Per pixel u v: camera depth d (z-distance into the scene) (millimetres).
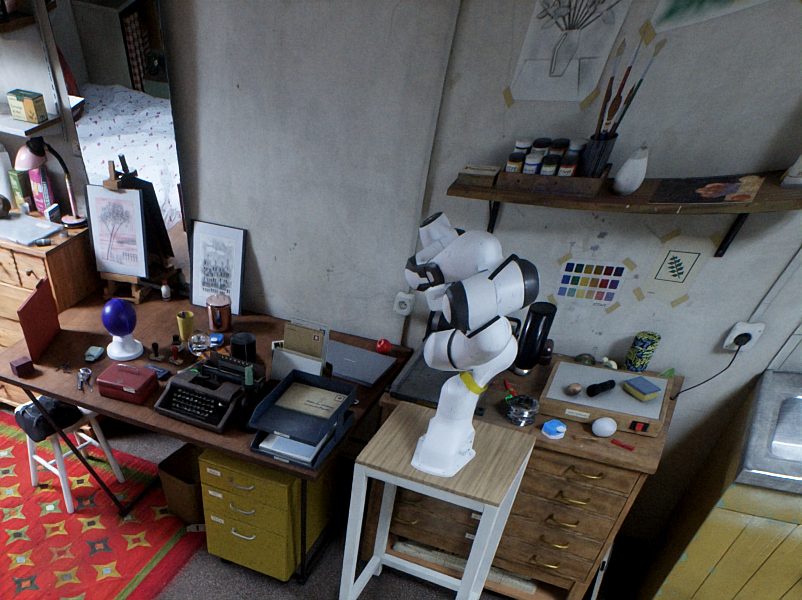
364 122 2469
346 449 3465
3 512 3409
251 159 2744
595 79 2143
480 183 2283
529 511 2510
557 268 2468
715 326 2374
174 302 3271
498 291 1594
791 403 2286
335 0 2319
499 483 2086
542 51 2158
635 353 2424
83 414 3176
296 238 2863
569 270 2454
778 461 2067
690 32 2042
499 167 2302
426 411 2358
